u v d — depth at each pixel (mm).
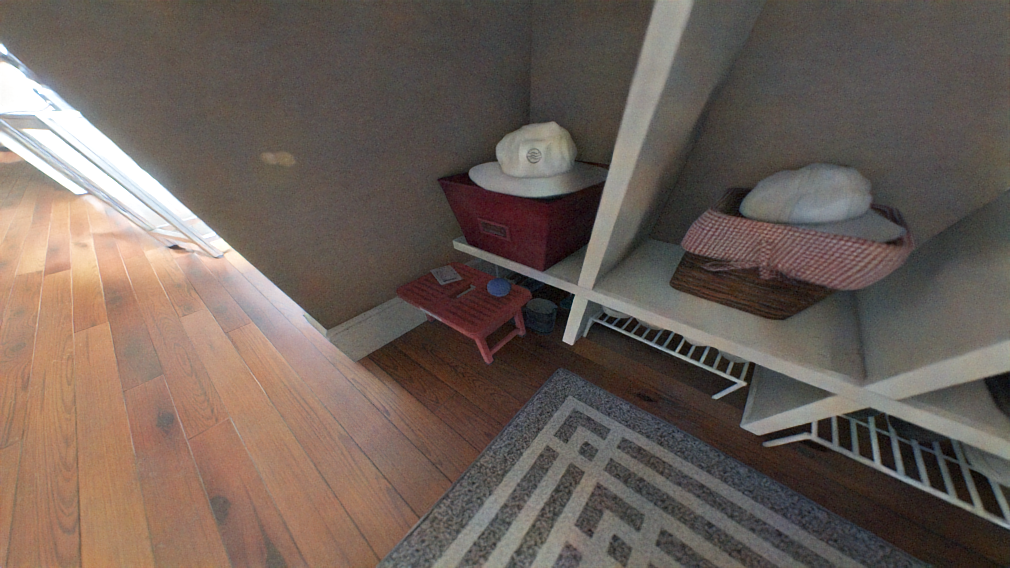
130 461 589
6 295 1097
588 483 540
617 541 470
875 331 471
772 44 461
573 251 754
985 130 401
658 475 550
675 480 543
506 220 598
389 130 541
